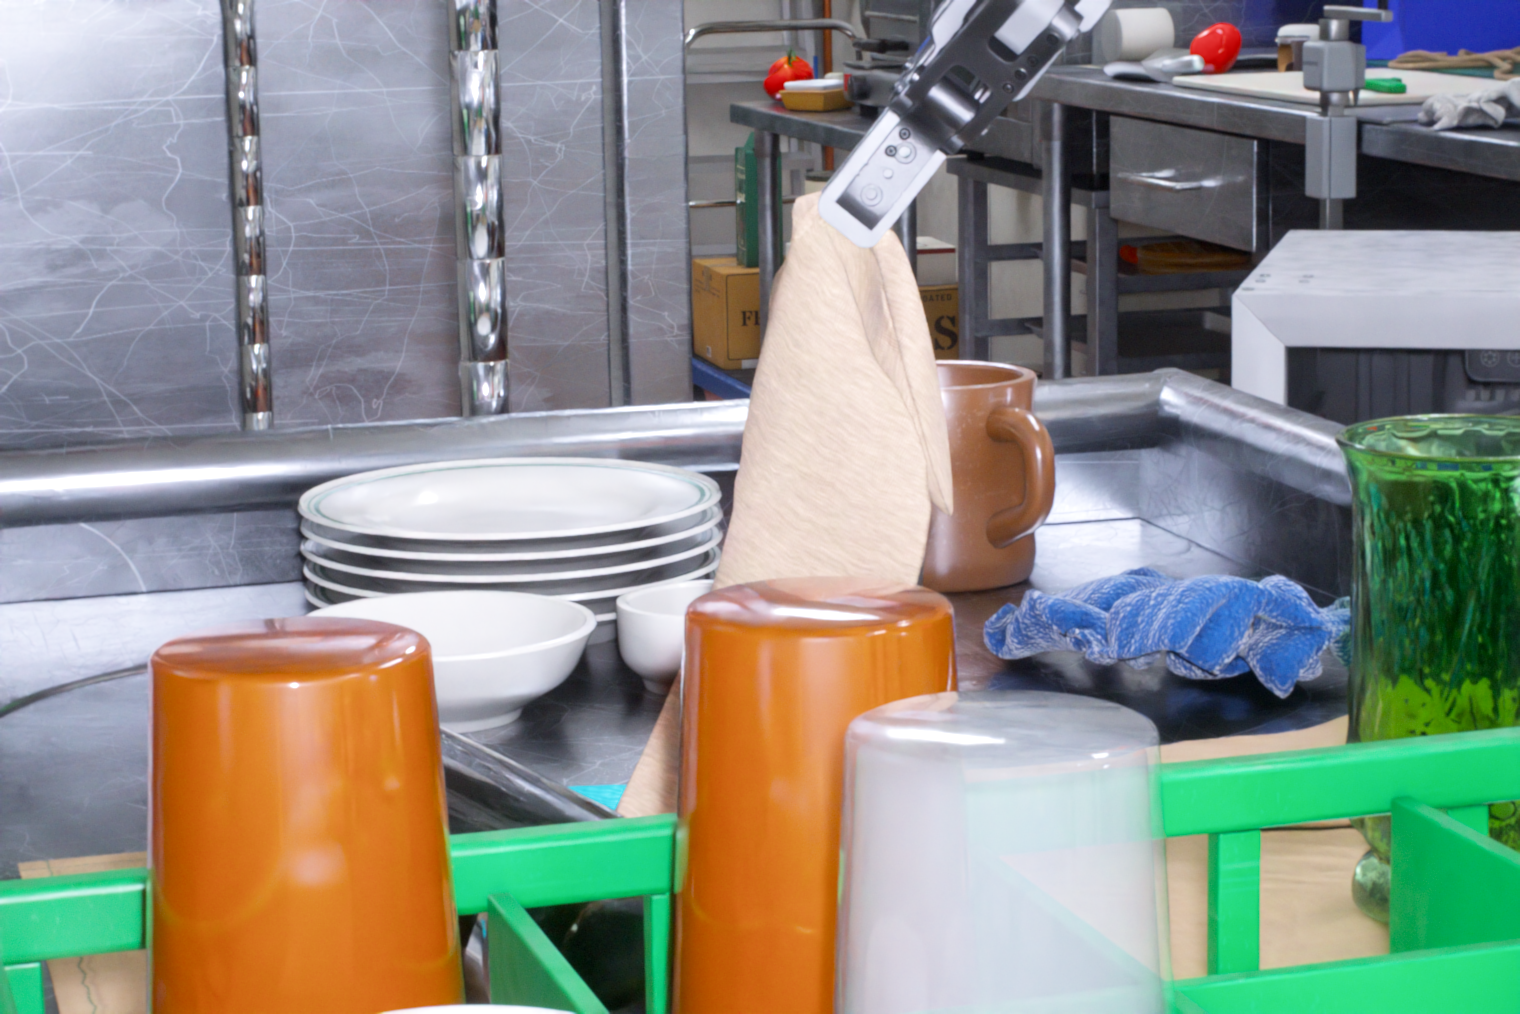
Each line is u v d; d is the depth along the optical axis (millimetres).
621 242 2654
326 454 1576
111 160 2528
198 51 2532
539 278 2634
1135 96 4338
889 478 1019
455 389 2630
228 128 2462
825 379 1026
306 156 2568
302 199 2572
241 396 2498
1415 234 3012
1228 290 5801
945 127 1007
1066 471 1711
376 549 1426
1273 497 1568
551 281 2637
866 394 1022
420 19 2573
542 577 1413
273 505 1579
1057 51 971
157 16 2519
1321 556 1523
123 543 1586
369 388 2612
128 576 1589
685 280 2666
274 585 1604
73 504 1547
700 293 7182
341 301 2594
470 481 1558
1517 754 894
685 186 2654
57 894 787
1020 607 1392
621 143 2636
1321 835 1160
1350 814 883
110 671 1437
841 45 8004
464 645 1390
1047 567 1610
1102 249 4960
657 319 2665
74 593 1583
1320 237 3003
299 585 1603
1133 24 4629
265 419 2499
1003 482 1559
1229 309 5625
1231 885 878
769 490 1041
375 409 2616
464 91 1645
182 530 1592
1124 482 1721
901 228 5619
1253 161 4029
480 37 1640
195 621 1530
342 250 2587
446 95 2589
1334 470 1500
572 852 822
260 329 2486
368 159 2581
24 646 1487
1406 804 878
